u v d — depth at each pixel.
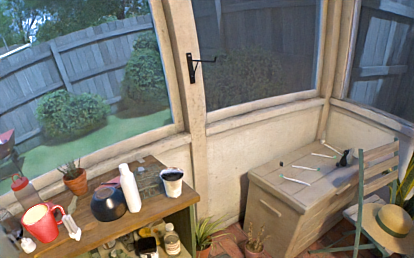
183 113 0.978
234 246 1.516
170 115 1.015
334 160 1.097
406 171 0.751
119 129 0.988
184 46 0.724
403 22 0.858
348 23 0.682
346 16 0.664
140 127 1.013
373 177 1.071
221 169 1.266
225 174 1.303
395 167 0.738
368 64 1.134
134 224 0.732
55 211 0.903
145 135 1.009
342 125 1.134
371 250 1.120
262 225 1.338
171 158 1.109
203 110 0.953
